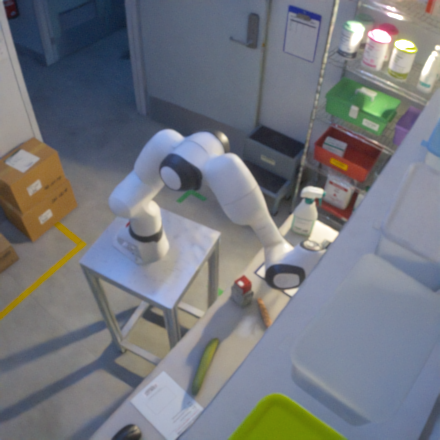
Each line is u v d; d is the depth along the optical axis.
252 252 2.722
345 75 2.399
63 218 2.833
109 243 1.623
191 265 1.576
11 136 2.531
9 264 2.543
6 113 2.406
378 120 2.086
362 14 1.955
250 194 1.046
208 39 2.674
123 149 3.314
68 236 2.734
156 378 1.293
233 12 2.429
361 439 0.426
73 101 3.741
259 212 1.074
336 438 0.356
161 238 1.540
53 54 4.162
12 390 2.047
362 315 0.528
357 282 0.560
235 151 3.279
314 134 2.847
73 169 3.149
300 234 1.691
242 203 1.045
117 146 3.335
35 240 2.698
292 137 2.991
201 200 2.992
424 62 2.032
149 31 2.886
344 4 2.098
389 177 0.698
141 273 1.543
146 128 3.496
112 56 4.311
